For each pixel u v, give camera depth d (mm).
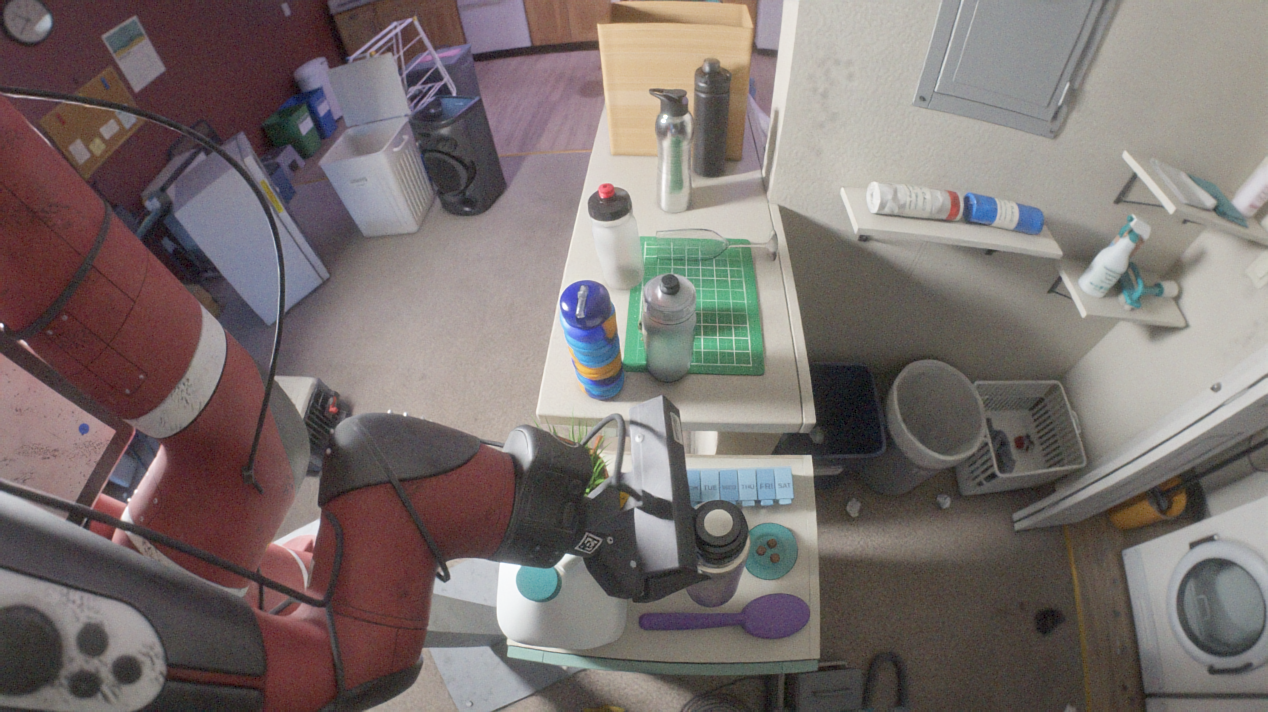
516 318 1983
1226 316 621
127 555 117
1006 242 771
